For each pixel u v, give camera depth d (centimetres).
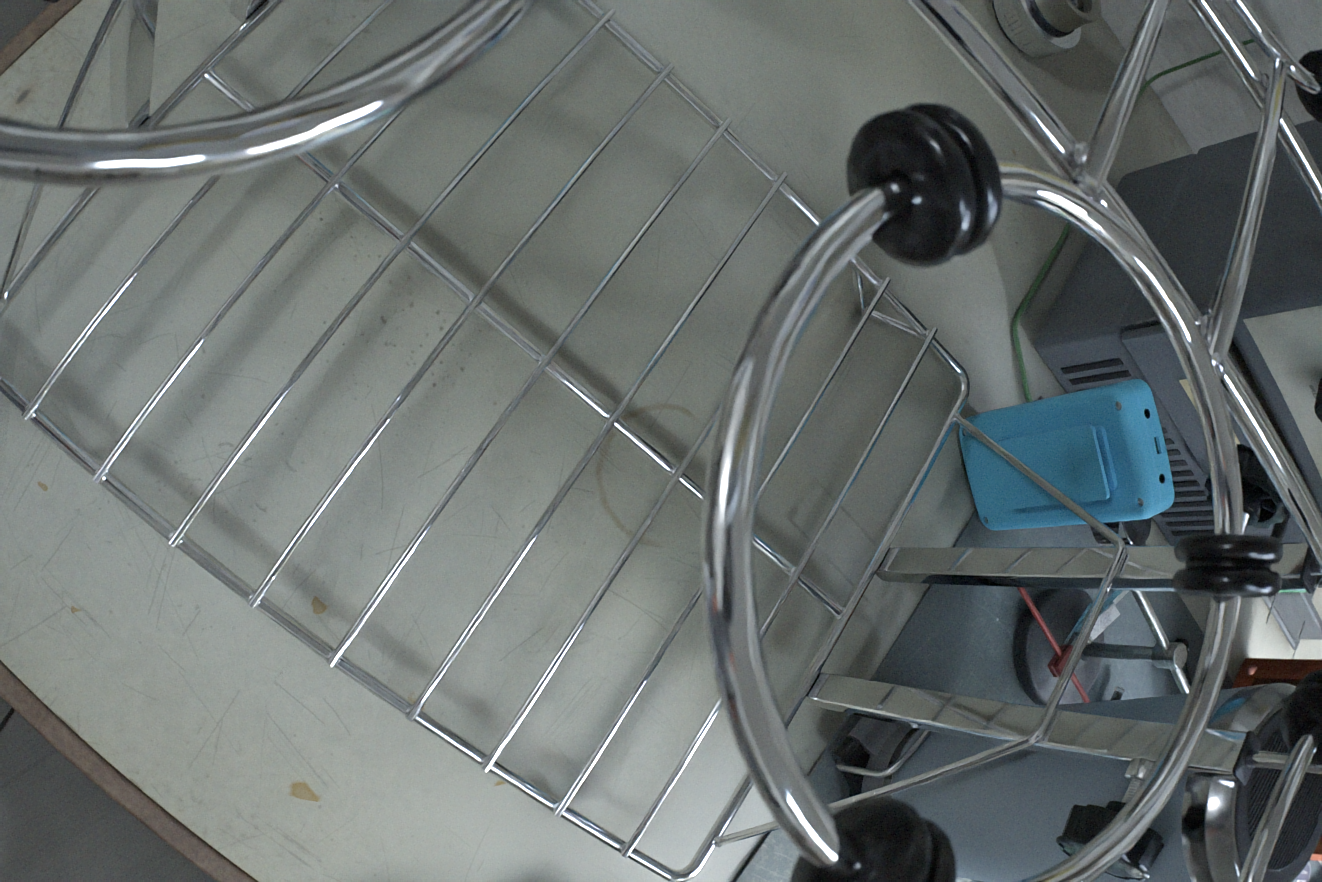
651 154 46.8
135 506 33.1
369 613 36.5
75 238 34.9
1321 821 28.1
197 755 36.0
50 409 34.3
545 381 43.7
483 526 42.1
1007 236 57.3
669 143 47.3
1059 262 59.3
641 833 40.8
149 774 34.9
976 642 53.7
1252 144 51.4
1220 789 27.0
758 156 46.1
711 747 46.2
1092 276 56.0
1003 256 57.0
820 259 10.3
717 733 46.3
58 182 7.1
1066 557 38.0
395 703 37.0
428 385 41.4
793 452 49.2
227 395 37.6
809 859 10.0
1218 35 16.2
